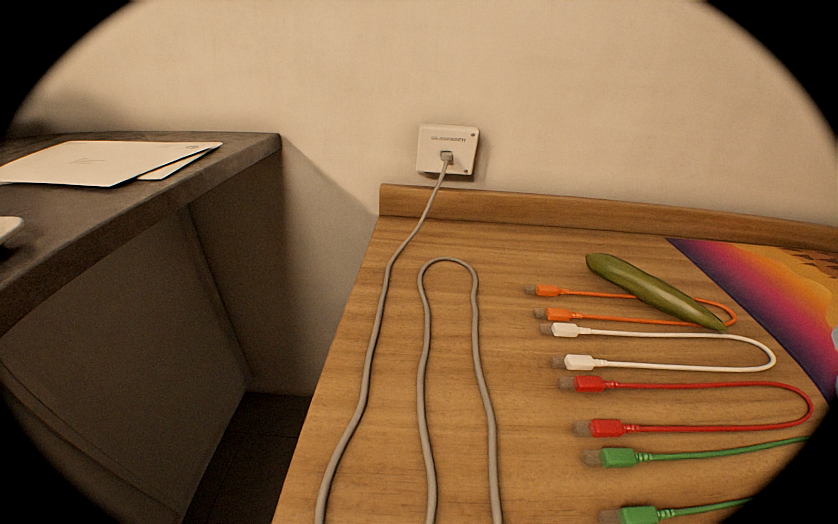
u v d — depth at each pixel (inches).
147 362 22.77
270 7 16.82
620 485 8.69
